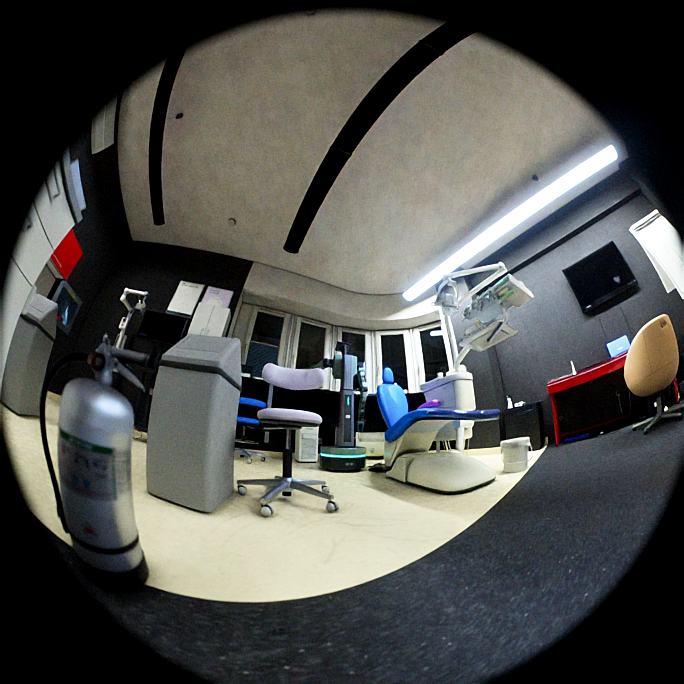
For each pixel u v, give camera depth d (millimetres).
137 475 544
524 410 1729
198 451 591
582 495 289
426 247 2782
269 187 1837
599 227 785
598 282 1016
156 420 570
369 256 3070
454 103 648
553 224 1479
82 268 831
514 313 2356
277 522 610
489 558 267
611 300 895
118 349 217
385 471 1903
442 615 129
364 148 1414
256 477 1309
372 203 2148
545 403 1752
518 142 766
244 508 681
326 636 106
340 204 2176
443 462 1164
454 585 212
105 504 90
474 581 201
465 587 192
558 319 1691
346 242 2808
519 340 2253
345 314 3682
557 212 1347
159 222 1473
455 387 1823
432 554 373
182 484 517
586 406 1198
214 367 720
